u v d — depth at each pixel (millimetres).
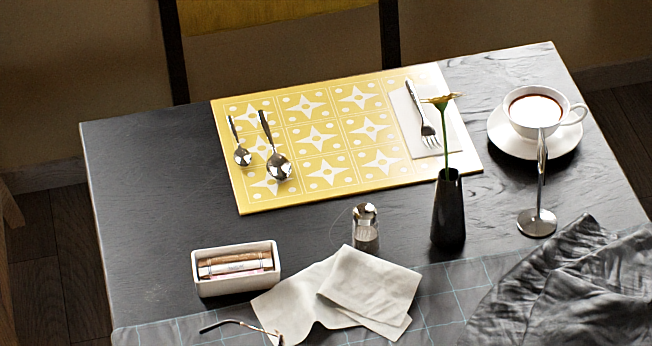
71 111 3371
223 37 3337
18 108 3331
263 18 2850
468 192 2356
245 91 3450
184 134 2468
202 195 2364
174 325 2171
